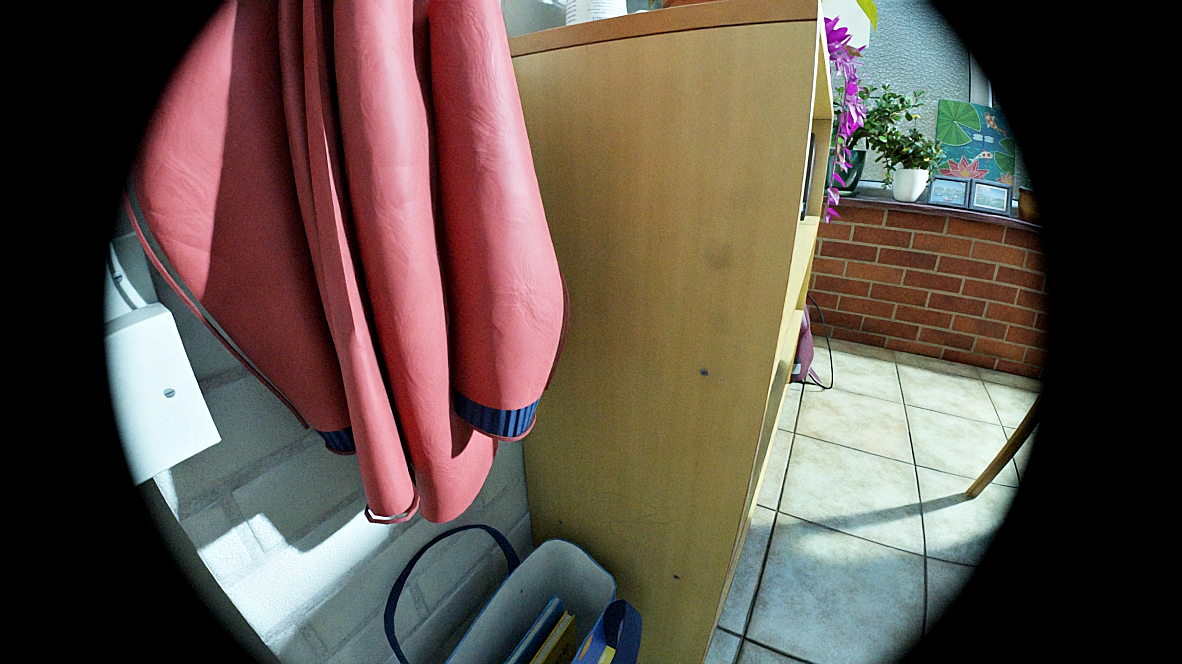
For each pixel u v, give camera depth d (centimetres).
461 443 28.7
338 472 32.7
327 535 32.5
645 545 49.6
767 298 32.3
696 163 31.8
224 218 19.1
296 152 20.1
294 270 22.0
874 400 130.5
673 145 32.2
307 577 31.2
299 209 22.0
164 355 17.8
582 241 39.8
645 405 42.3
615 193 36.3
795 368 138.1
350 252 20.2
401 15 18.1
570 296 42.8
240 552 26.2
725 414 37.8
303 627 31.3
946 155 137.4
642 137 33.3
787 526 87.5
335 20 16.8
